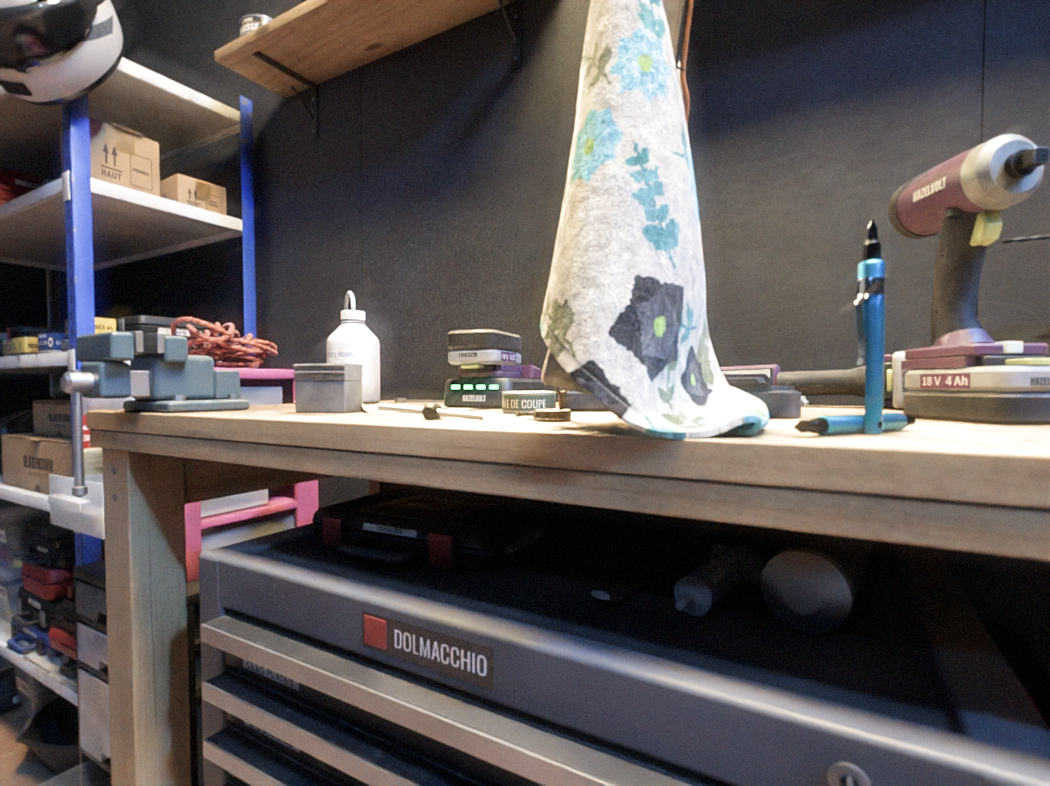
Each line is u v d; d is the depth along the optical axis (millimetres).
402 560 517
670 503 325
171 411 630
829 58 847
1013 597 755
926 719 291
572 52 1065
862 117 827
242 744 524
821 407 767
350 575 514
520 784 374
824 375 759
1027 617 748
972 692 306
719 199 935
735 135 919
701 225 952
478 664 387
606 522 710
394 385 1331
